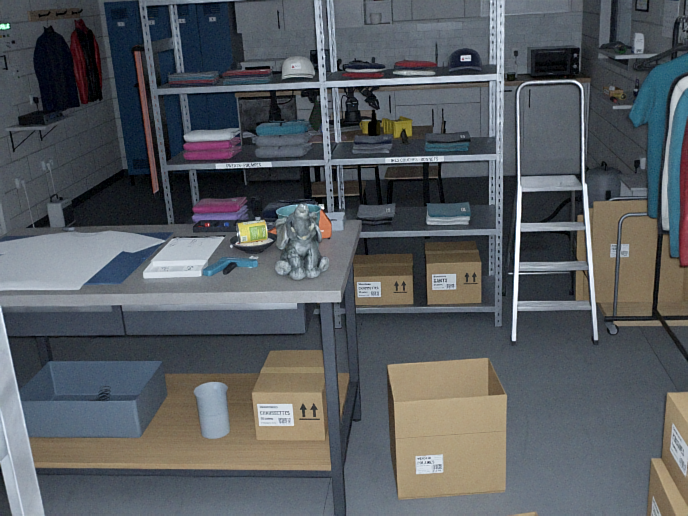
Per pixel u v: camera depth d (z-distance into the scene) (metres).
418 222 4.349
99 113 7.998
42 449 2.972
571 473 3.020
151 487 3.080
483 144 4.280
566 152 7.487
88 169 7.718
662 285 4.430
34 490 0.800
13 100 6.359
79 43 7.300
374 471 3.102
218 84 4.123
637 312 4.331
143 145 7.953
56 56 6.847
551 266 4.066
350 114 6.288
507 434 3.303
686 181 2.776
